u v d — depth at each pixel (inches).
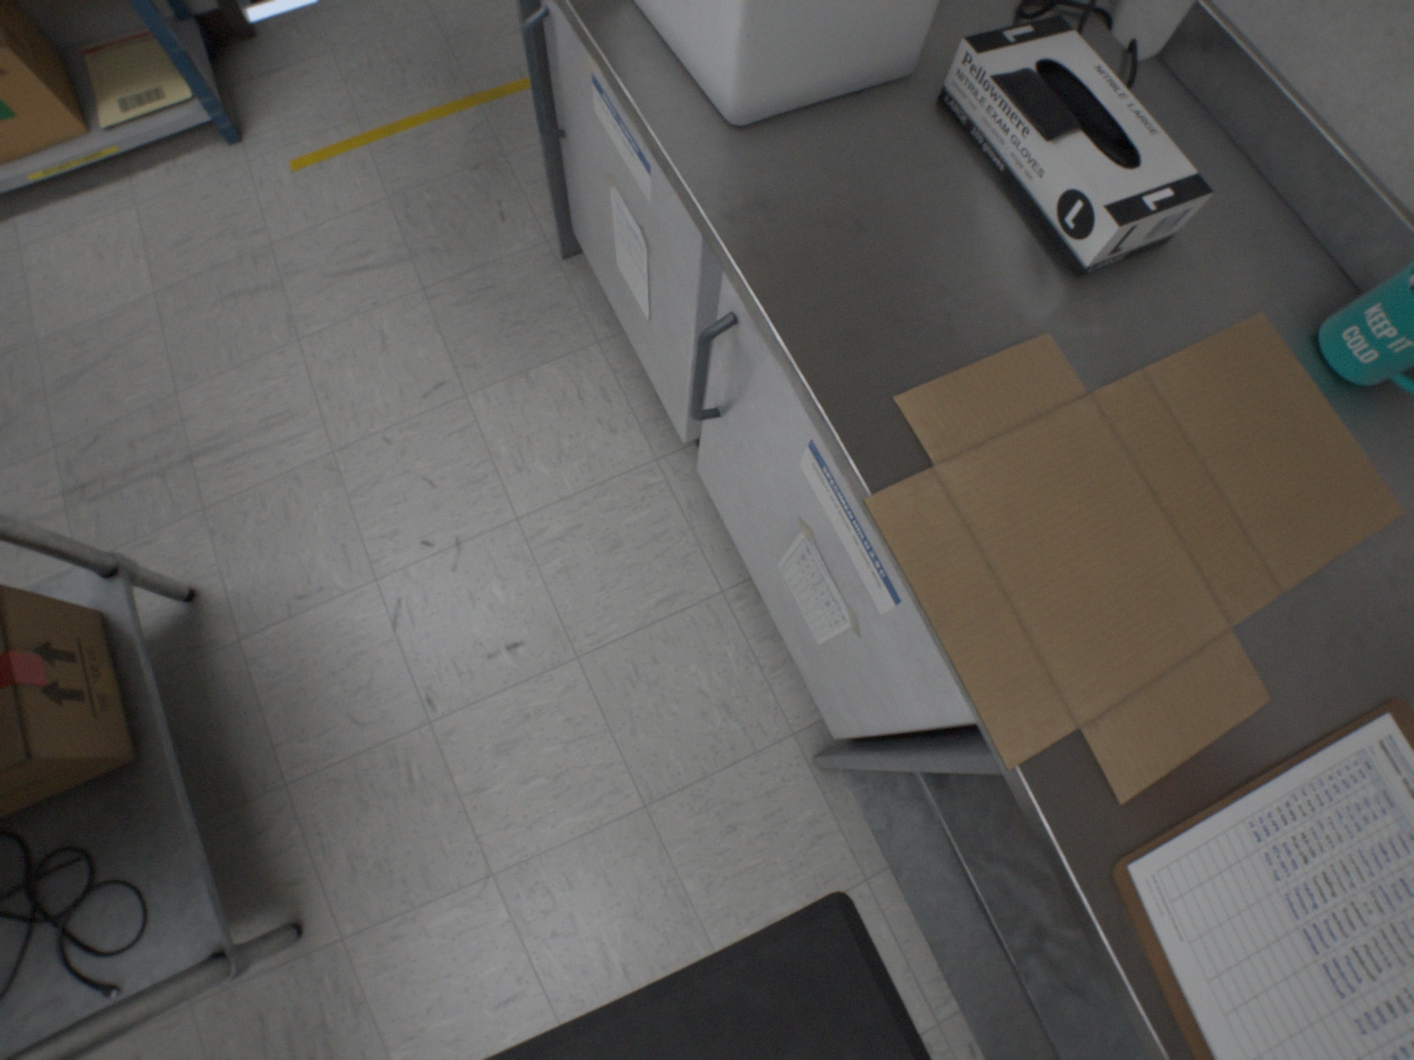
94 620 44.29
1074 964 32.85
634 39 28.43
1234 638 21.81
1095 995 32.42
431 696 54.51
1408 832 20.02
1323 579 22.68
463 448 60.53
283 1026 46.85
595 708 54.86
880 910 51.24
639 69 27.88
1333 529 23.12
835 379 23.96
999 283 25.49
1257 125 27.47
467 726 53.99
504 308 64.65
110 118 63.83
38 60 60.36
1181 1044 18.28
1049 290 25.54
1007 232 26.23
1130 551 22.52
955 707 29.12
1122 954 18.97
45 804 41.59
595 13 28.86
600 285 65.74
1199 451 23.77
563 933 49.92
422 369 62.54
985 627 21.60
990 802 35.14
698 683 55.75
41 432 59.34
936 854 48.92
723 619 57.28
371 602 56.40
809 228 25.76
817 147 26.98
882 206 26.25
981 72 25.43
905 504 22.65
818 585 39.73
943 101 28.07
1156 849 19.71
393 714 53.96
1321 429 24.31
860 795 49.99
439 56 74.14
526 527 58.77
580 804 52.73
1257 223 27.29
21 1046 37.73
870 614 34.19
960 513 22.67
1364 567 22.89
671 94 27.51
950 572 22.07
